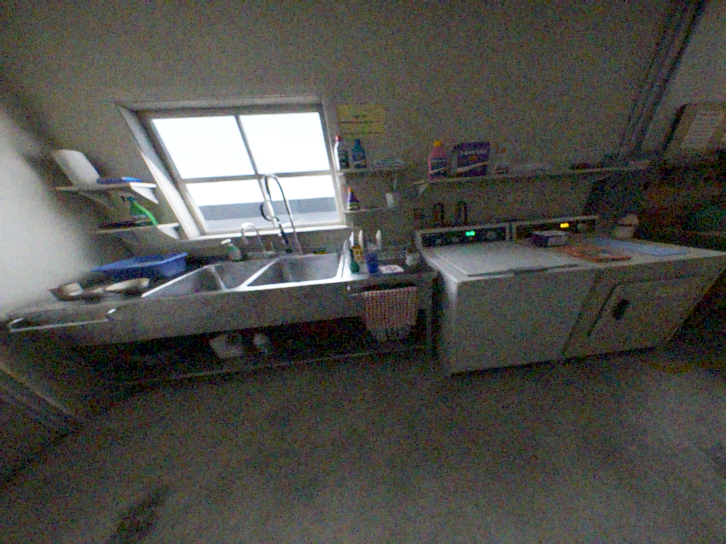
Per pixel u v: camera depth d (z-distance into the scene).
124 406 1.194
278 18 1.006
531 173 1.189
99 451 0.975
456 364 1.134
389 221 1.533
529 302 0.975
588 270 0.922
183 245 1.456
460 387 1.166
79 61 1.003
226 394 1.224
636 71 1.262
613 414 0.978
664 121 1.412
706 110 1.374
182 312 0.984
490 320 1.003
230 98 1.122
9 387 0.888
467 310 0.957
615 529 0.657
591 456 0.835
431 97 1.214
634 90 1.308
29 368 0.955
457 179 1.161
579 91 1.279
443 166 1.189
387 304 0.991
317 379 1.283
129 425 1.085
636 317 1.067
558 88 1.260
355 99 1.182
